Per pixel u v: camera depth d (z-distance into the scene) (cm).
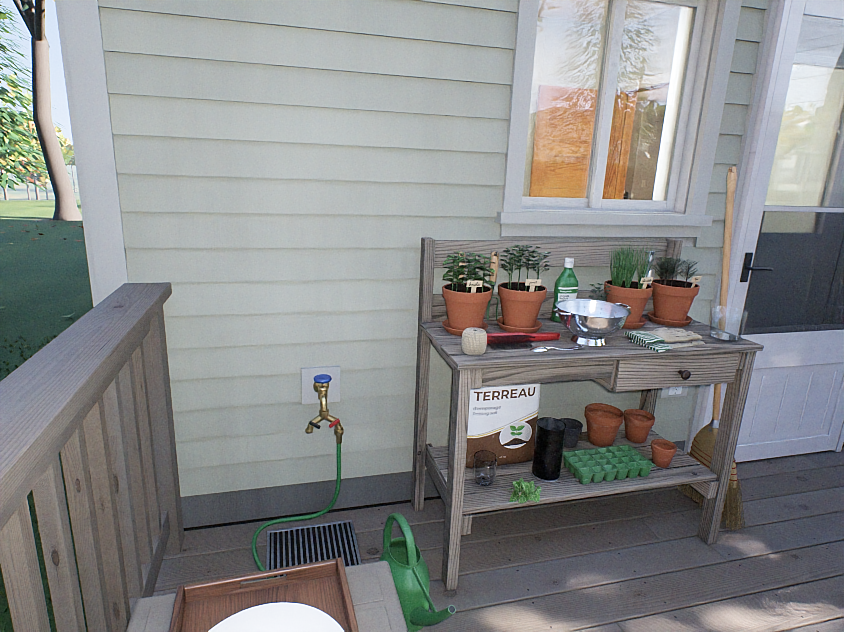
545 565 186.9
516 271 205.6
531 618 164.3
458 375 155.1
